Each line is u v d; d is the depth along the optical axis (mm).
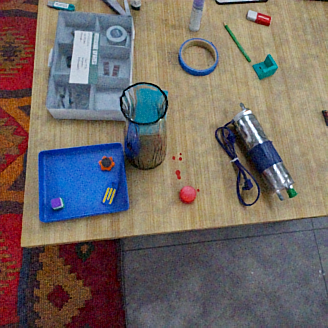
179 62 688
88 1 702
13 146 1289
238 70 710
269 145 596
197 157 622
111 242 1230
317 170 659
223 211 595
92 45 606
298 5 811
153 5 730
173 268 1245
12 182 1242
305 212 623
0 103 1342
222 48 723
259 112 682
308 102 714
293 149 666
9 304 1104
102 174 575
